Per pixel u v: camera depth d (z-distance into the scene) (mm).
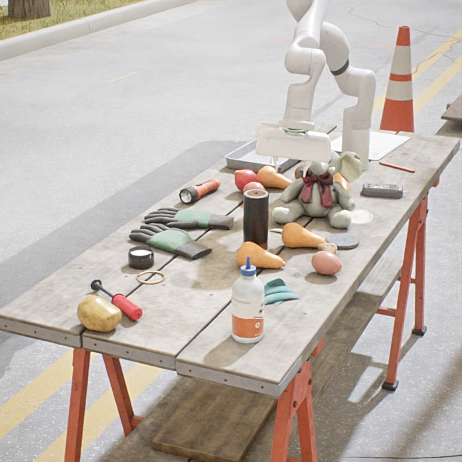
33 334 2030
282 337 1955
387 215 2619
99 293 2151
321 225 2548
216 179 2814
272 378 1801
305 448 2333
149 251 2307
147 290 2167
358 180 2902
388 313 3210
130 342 1935
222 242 2437
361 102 2888
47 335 2013
